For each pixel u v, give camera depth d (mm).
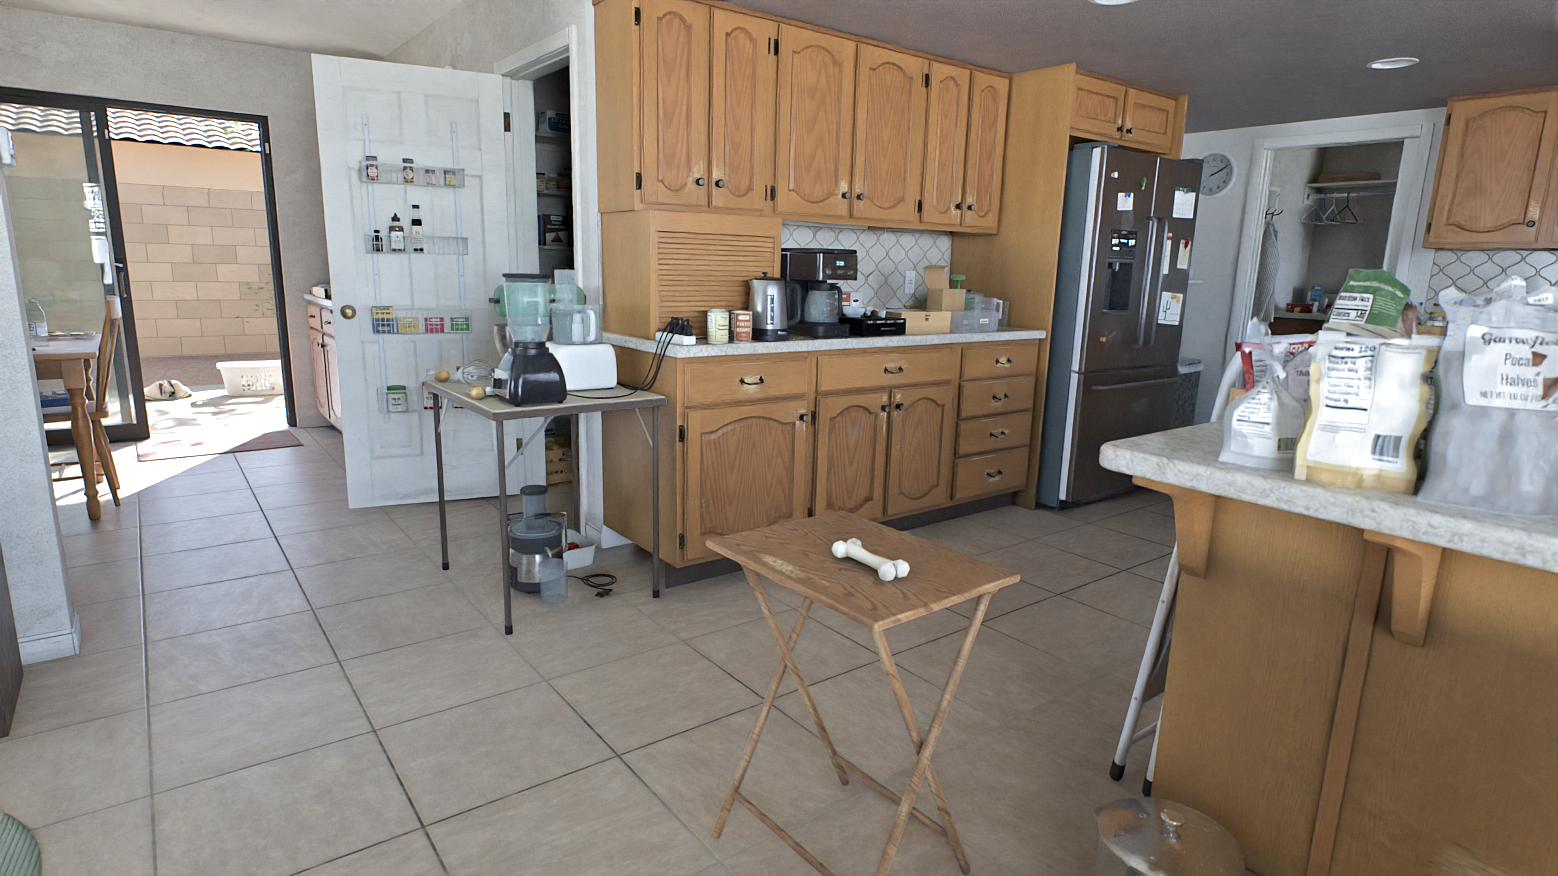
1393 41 3333
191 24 4760
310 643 2597
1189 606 1639
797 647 2661
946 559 1575
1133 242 4063
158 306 9139
